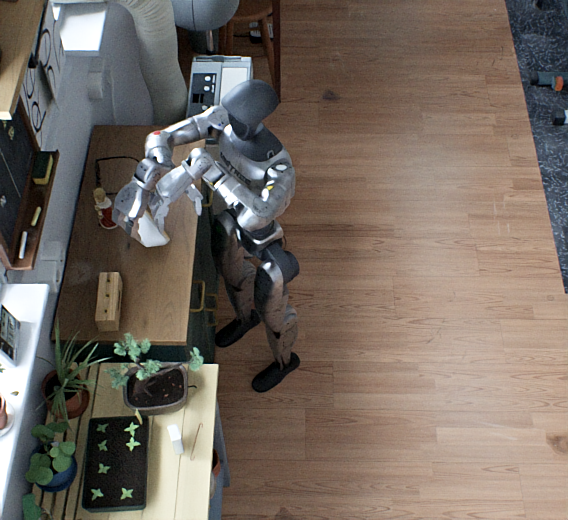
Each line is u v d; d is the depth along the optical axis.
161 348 2.259
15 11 1.670
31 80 2.121
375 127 3.802
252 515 2.798
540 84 3.918
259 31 4.106
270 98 2.093
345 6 4.288
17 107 1.982
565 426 2.966
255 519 2.790
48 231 2.212
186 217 2.435
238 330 3.158
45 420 2.201
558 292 3.286
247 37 4.161
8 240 1.931
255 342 3.174
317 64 4.044
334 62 4.050
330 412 3.007
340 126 3.808
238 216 2.048
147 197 2.127
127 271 2.329
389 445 2.933
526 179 3.617
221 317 3.238
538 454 2.908
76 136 2.481
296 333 2.882
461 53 4.076
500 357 3.125
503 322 3.211
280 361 3.000
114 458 2.037
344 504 2.815
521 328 3.195
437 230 3.466
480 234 3.451
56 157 2.119
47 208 2.201
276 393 3.052
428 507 2.806
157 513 2.001
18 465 1.990
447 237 3.445
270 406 3.023
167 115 2.892
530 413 2.995
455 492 2.834
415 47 4.105
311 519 2.788
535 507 2.802
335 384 3.070
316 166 3.673
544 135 3.749
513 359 3.120
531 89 3.917
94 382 2.201
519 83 3.953
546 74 3.897
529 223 3.481
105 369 2.222
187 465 2.068
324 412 3.007
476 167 3.659
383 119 3.830
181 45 4.133
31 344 1.867
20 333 1.883
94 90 2.599
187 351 2.320
